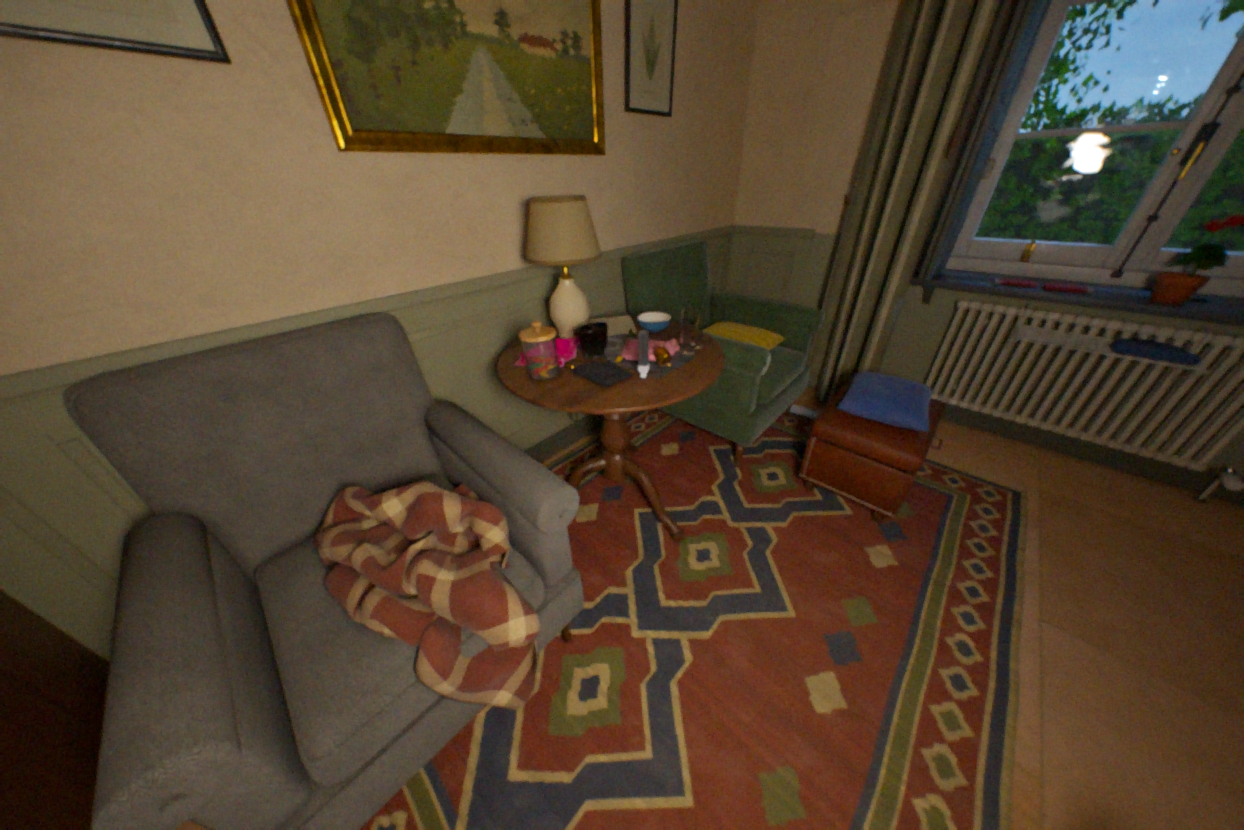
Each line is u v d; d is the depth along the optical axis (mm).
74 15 689
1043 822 851
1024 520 1563
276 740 646
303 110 946
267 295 1011
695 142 2045
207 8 782
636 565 1435
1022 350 1806
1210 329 1491
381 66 1010
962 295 1950
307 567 931
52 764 741
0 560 838
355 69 976
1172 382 1542
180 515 858
